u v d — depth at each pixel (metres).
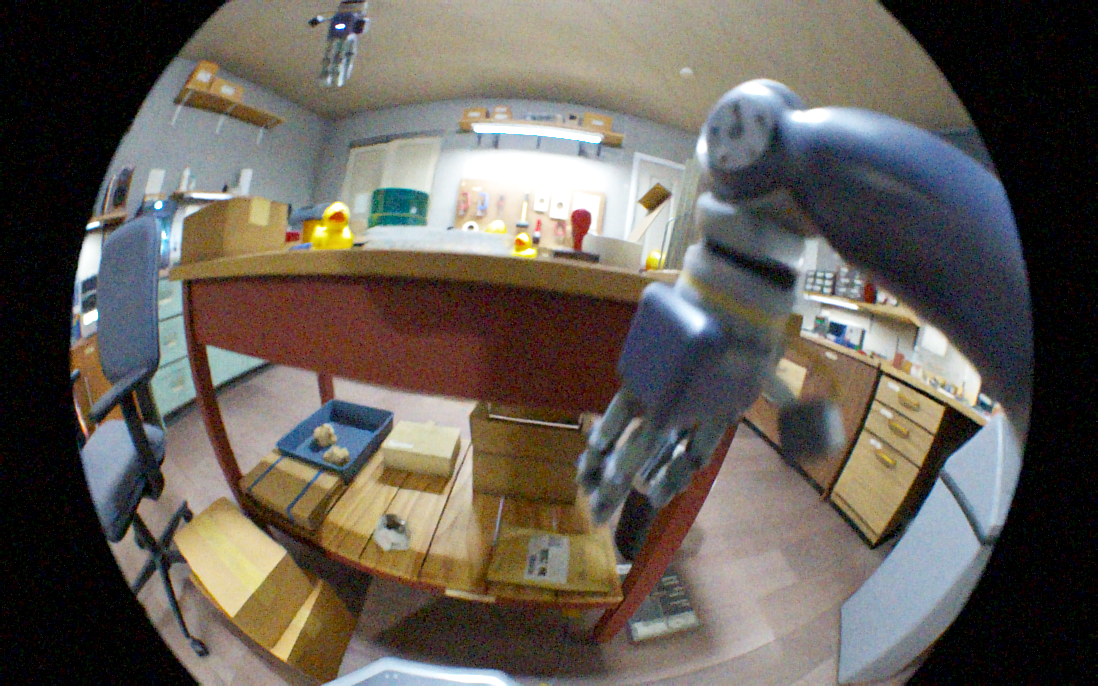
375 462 0.724
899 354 0.689
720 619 0.552
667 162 2.143
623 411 0.177
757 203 0.090
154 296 0.224
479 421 0.639
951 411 0.397
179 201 0.589
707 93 1.383
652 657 0.466
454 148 2.101
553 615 0.608
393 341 0.305
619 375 0.178
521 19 0.937
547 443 0.653
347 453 0.668
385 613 0.497
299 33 0.489
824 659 0.246
